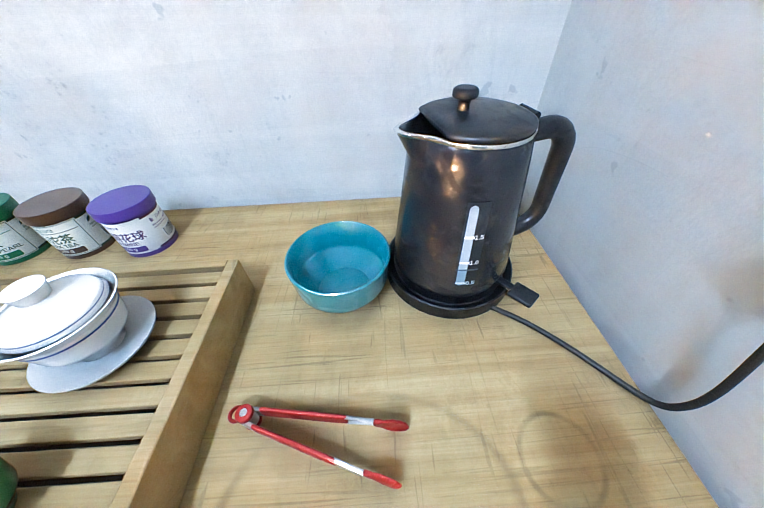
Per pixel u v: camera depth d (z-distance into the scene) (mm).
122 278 342
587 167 365
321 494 233
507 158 236
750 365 195
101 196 423
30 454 211
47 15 351
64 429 223
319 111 451
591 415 269
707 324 239
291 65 405
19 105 418
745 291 212
